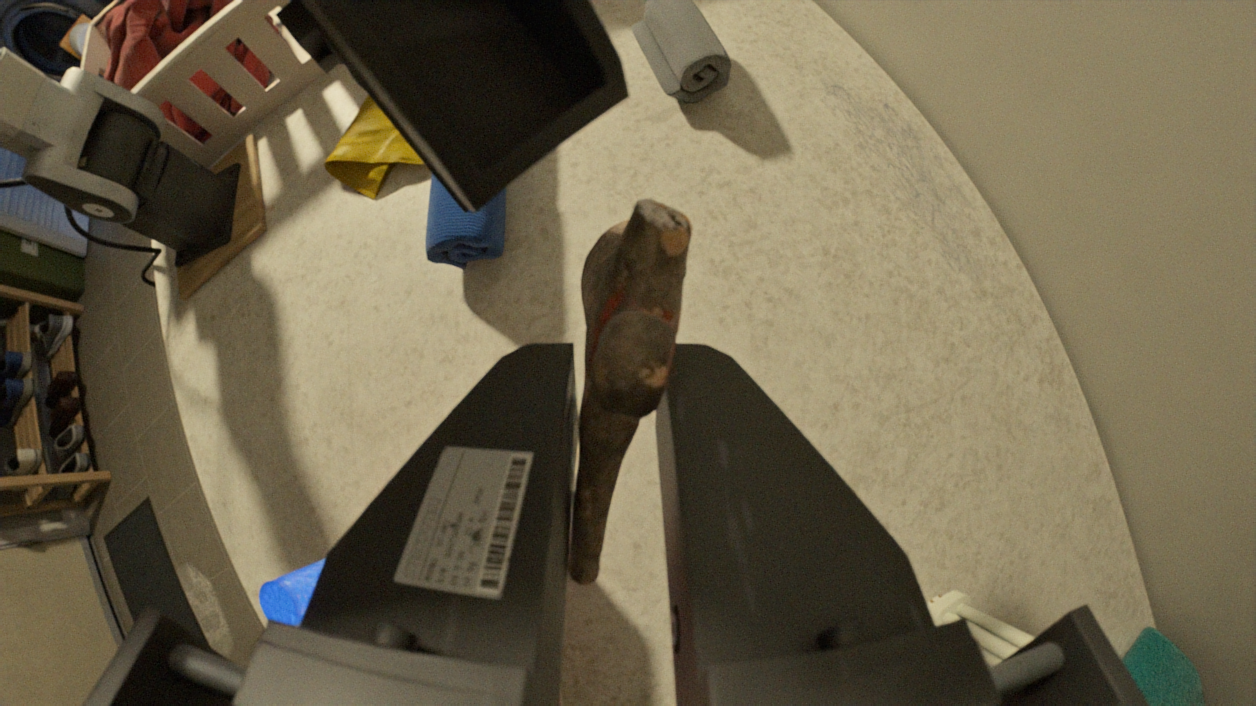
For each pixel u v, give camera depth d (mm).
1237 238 133
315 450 304
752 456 76
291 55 318
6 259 861
